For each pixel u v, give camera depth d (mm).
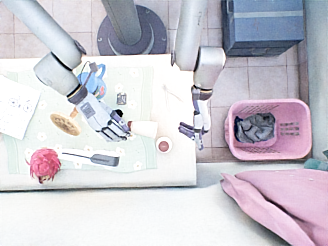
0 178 821
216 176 1037
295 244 303
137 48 1505
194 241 415
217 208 595
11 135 808
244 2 1333
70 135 824
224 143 1619
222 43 1646
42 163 734
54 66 532
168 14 1656
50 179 820
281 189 527
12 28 1657
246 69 1638
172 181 820
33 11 471
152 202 664
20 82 833
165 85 831
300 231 301
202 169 1253
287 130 1620
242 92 1632
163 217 541
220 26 1651
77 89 587
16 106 823
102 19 1657
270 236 427
